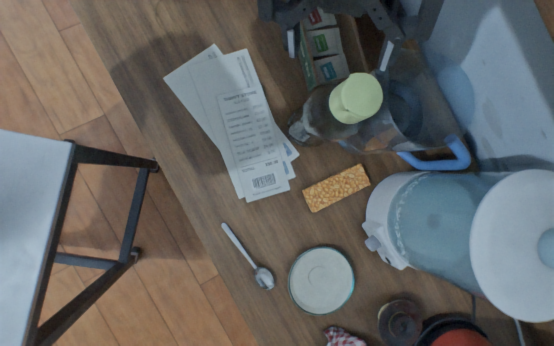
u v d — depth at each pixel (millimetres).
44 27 1263
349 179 548
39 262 518
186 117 516
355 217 563
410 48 532
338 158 561
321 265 544
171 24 518
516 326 614
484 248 315
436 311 584
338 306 535
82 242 1256
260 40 544
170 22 518
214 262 516
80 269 1251
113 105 1298
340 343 529
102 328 1257
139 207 1108
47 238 522
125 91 501
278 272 534
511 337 611
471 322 571
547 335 573
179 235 1325
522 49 406
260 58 543
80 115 1274
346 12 248
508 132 483
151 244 1303
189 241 1331
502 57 434
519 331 609
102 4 500
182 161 512
